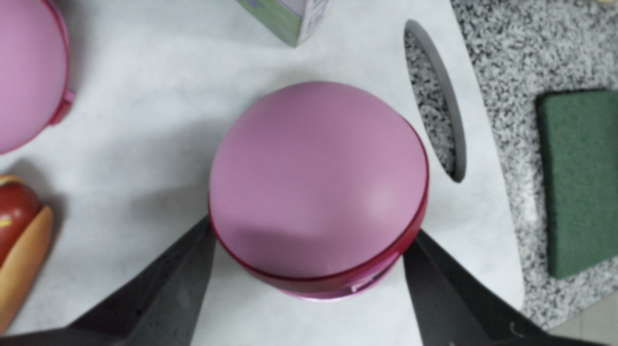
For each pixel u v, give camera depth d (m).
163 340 0.079
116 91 0.143
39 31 0.099
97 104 0.142
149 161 0.145
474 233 0.161
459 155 0.168
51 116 0.122
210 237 0.111
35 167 0.138
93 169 0.142
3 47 0.086
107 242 0.142
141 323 0.069
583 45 0.184
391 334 0.156
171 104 0.146
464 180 0.161
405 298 0.157
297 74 0.152
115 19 0.143
